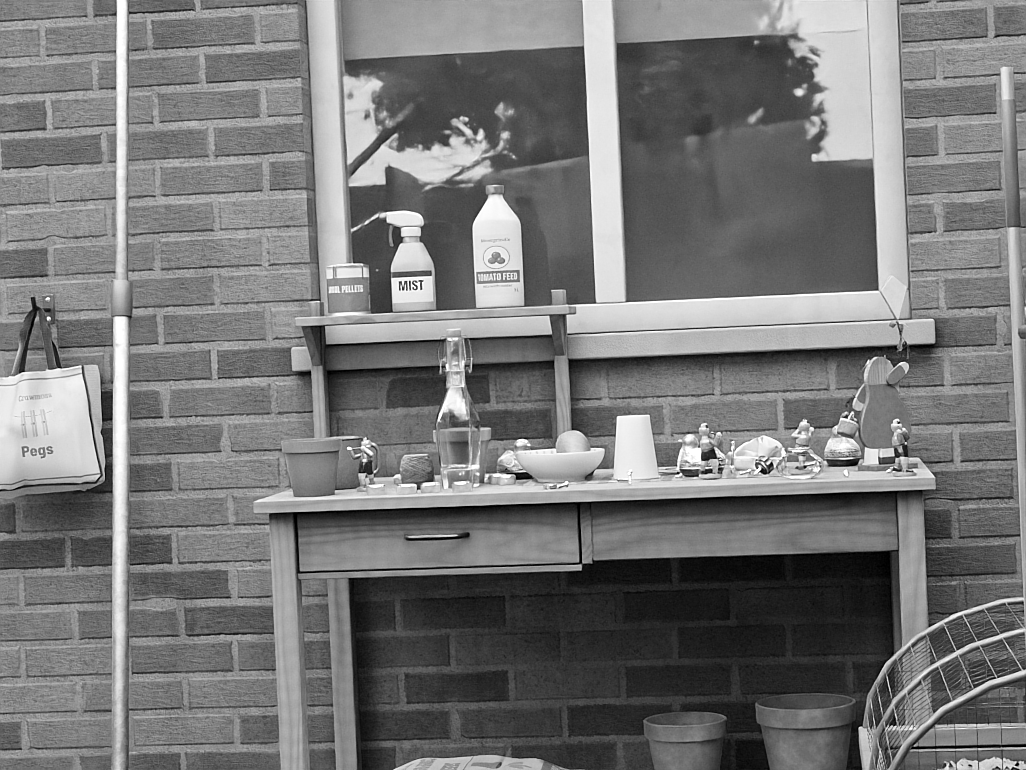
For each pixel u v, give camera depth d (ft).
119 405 14.581
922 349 14.710
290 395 15.227
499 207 14.579
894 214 14.965
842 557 14.812
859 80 19.561
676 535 13.205
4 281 15.446
